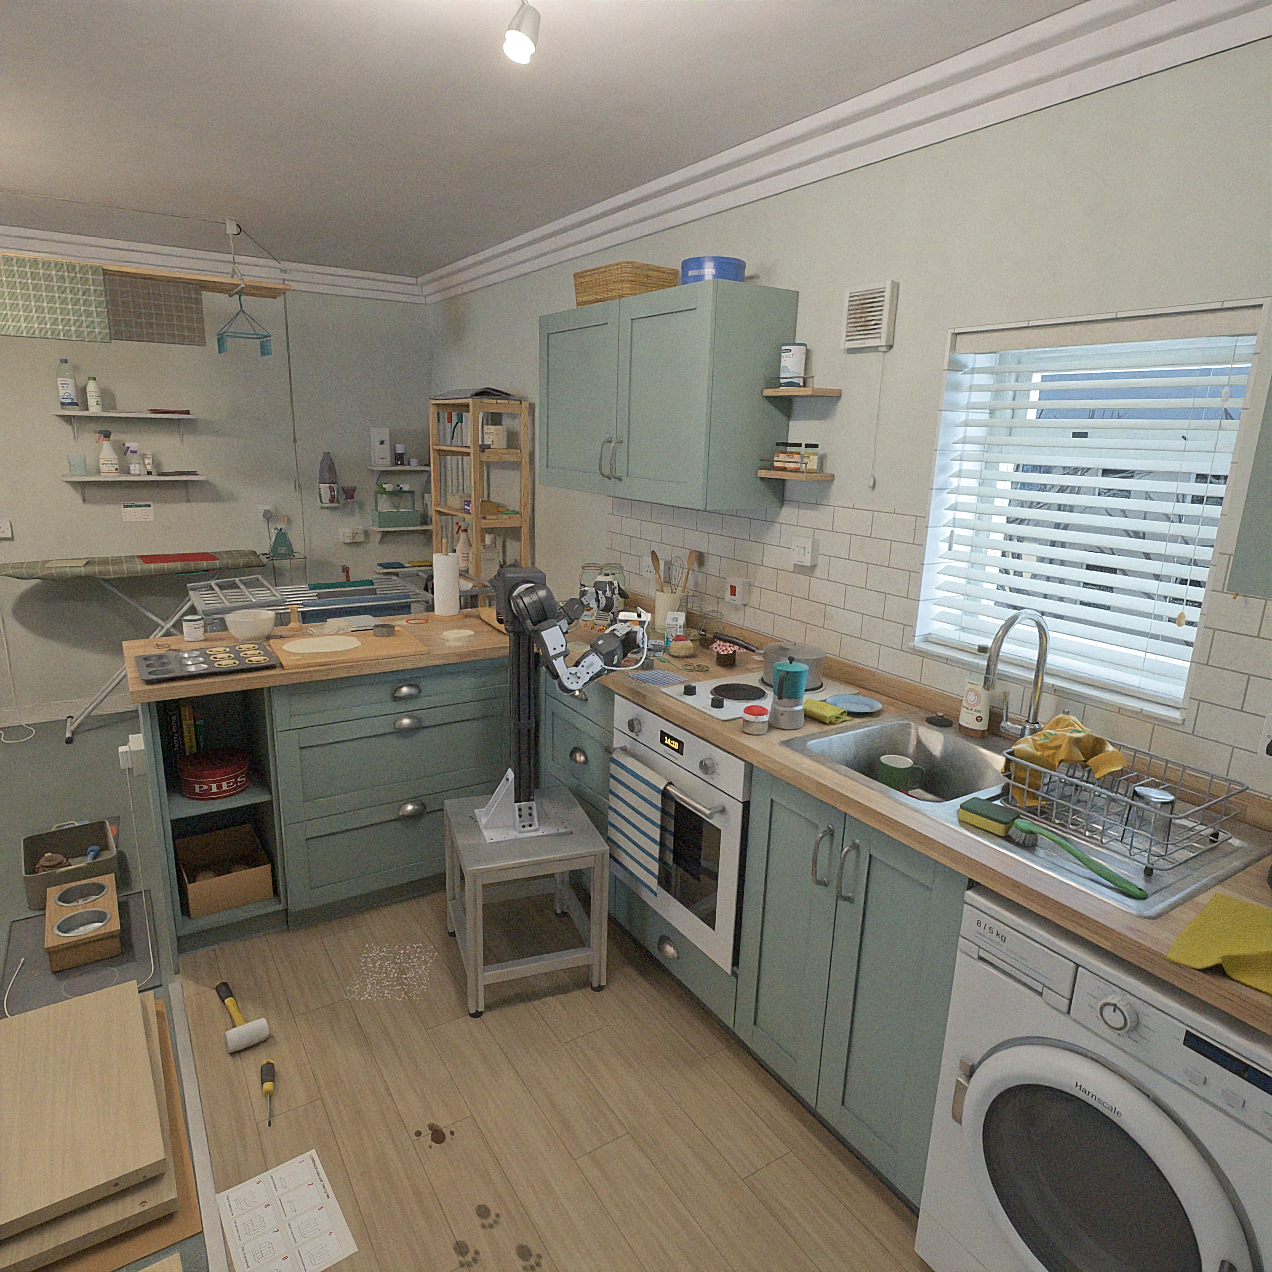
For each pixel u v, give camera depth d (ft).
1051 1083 4.361
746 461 8.297
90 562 13.917
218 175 9.820
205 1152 6.167
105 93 7.421
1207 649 5.462
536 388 13.148
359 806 8.778
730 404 8.033
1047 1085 4.394
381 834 9.014
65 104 7.714
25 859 9.689
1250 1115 3.684
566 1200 5.880
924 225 6.910
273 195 10.622
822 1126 6.577
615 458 9.365
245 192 10.521
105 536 14.628
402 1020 7.605
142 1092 6.202
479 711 9.294
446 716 9.089
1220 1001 3.749
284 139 8.492
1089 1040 4.302
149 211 11.647
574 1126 6.506
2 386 13.408
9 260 10.248
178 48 6.471
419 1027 7.523
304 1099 6.686
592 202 10.495
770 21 5.767
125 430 14.437
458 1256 5.460
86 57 6.685
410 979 8.170
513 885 9.059
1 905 9.189
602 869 7.768
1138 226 5.536
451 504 14.358
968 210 6.561
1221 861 4.822
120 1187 5.533
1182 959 3.880
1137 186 5.515
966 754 6.619
